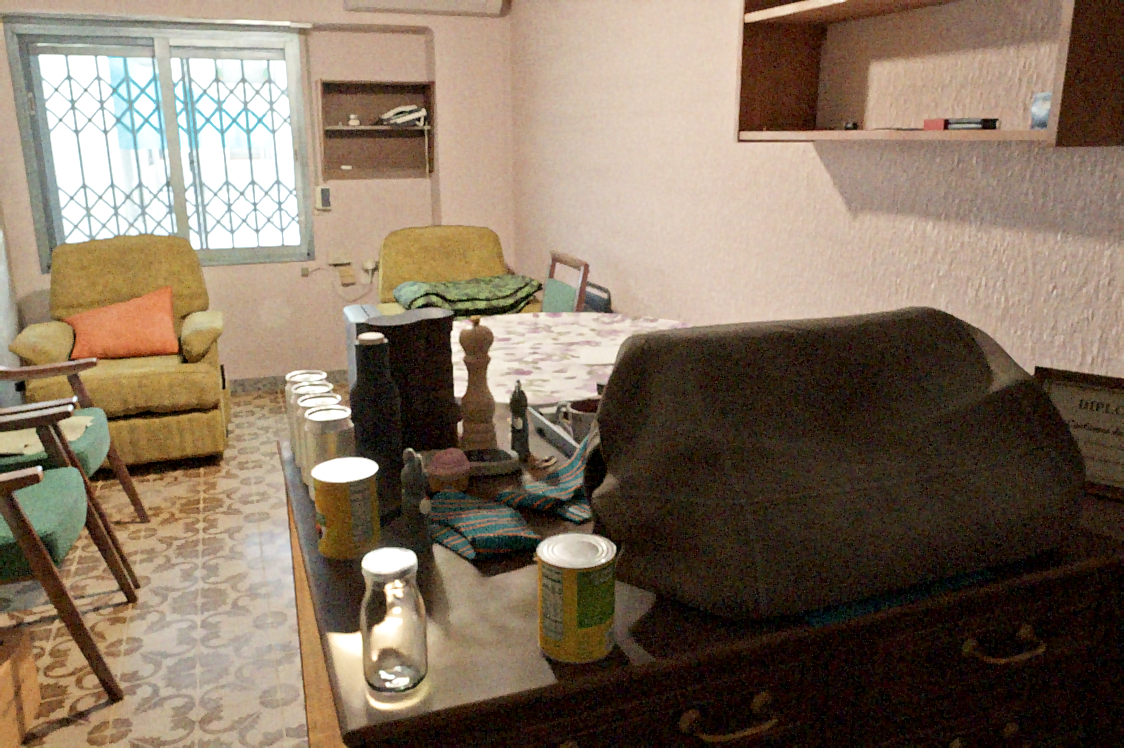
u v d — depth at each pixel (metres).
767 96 2.422
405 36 4.916
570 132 4.202
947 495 0.972
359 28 4.799
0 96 4.317
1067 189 1.783
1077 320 1.790
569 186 4.279
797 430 1.064
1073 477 1.024
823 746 0.985
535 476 1.316
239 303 4.941
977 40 1.954
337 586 0.997
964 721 1.070
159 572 2.970
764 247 2.795
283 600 2.787
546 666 0.845
